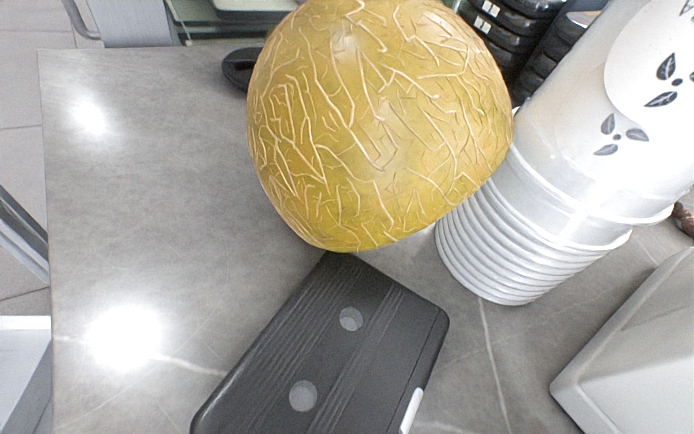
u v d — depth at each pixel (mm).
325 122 136
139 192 226
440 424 175
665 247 301
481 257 208
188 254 206
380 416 145
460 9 397
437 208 153
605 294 253
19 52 1658
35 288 1018
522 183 173
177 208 224
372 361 159
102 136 250
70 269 186
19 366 693
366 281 185
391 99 132
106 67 300
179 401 159
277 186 166
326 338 162
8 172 1242
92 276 186
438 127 137
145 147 252
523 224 176
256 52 333
